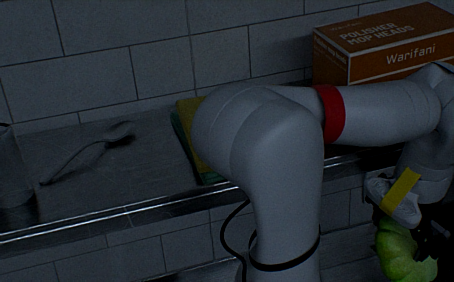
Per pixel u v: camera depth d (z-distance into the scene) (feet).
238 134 1.785
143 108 3.637
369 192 2.945
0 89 3.348
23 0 3.158
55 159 3.268
